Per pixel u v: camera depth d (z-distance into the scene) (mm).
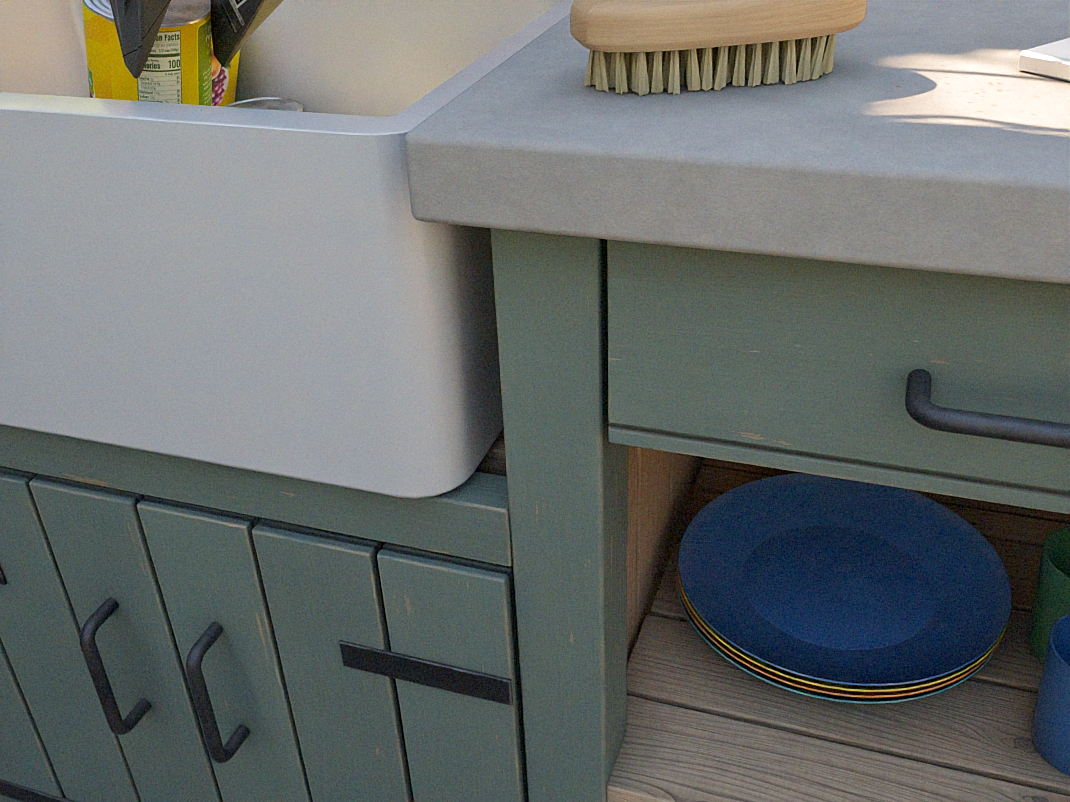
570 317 573
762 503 981
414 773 821
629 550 838
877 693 792
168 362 671
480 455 689
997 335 495
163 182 597
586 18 519
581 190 489
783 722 810
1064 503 526
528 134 495
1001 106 500
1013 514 1008
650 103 527
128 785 977
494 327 677
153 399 693
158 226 615
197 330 648
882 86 535
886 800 748
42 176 625
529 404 611
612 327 560
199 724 893
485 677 732
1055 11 651
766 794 757
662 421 580
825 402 542
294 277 602
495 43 892
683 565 905
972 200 434
